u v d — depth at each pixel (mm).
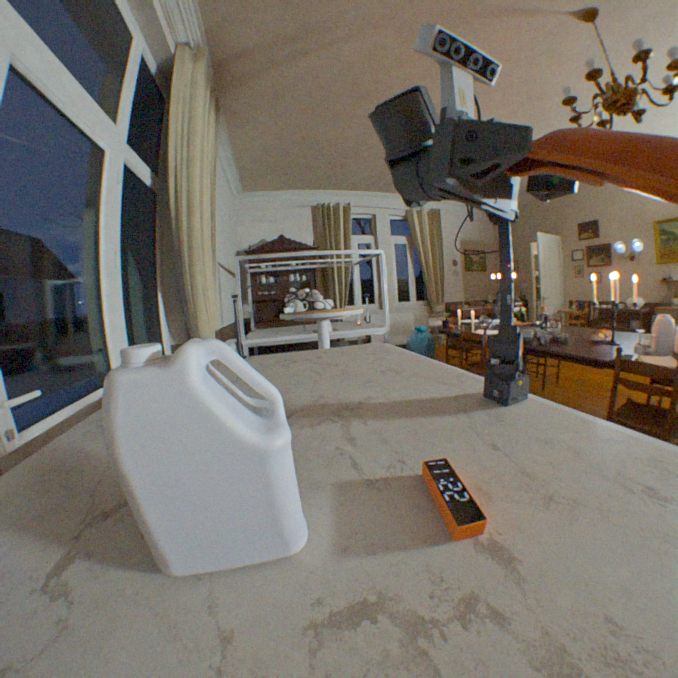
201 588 193
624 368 996
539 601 148
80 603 139
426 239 5444
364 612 176
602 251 3417
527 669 98
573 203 3790
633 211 2735
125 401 179
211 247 1908
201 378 217
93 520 253
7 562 146
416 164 222
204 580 204
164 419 189
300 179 4267
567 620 122
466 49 152
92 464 387
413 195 255
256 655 133
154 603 164
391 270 5509
